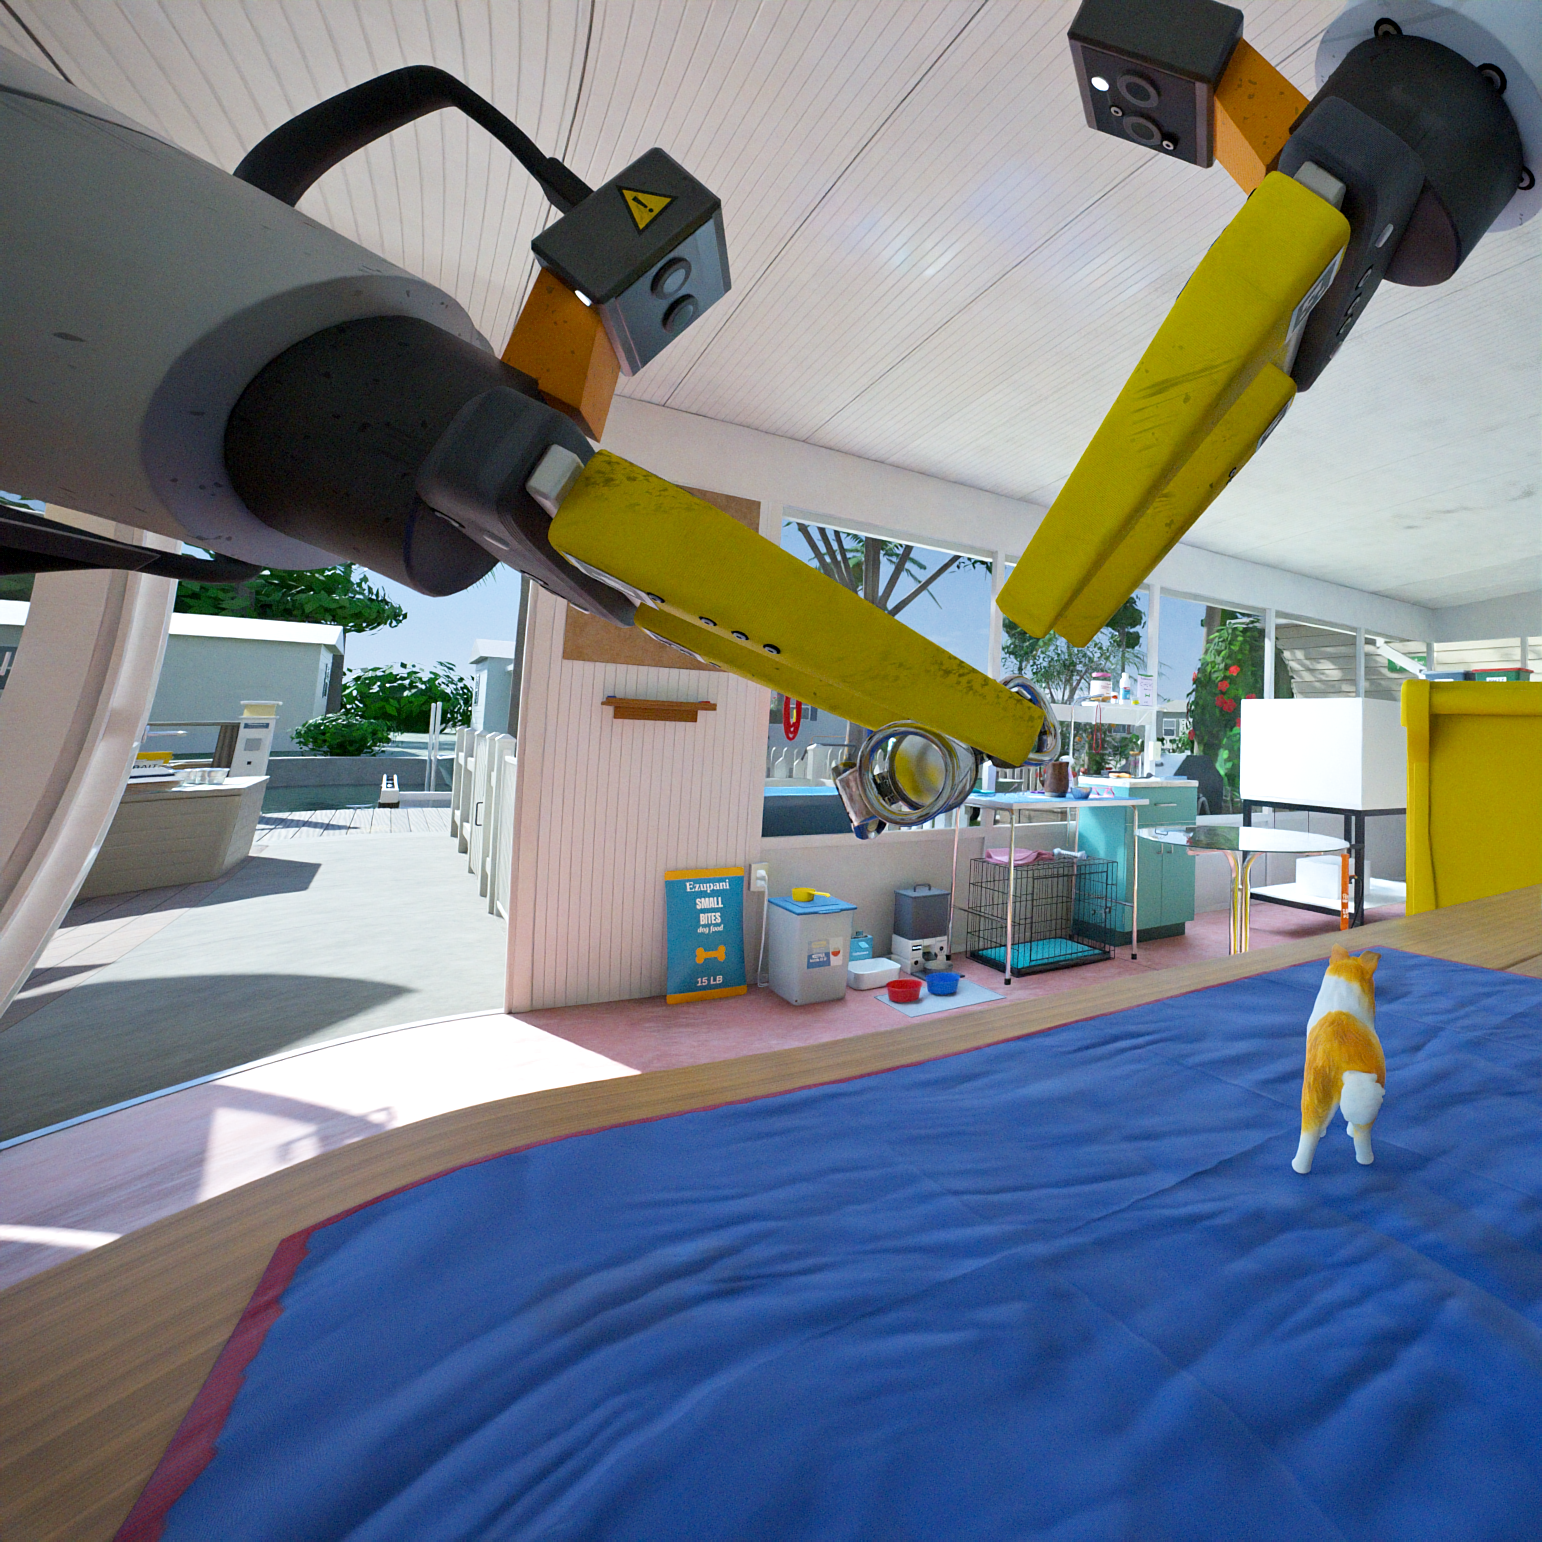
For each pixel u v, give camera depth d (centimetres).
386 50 187.9
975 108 199.6
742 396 342.0
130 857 534.2
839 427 372.8
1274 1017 52.5
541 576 20.3
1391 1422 20.4
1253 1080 42.3
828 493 392.9
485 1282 24.8
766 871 363.8
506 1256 25.7
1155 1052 45.9
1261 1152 34.4
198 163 17.7
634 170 19.9
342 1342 24.2
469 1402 21.6
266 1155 216.2
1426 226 20.9
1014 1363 21.5
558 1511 19.0
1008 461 414.3
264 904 470.9
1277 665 667.3
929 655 18.5
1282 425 381.4
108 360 15.6
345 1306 25.2
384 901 469.7
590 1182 29.4
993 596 454.4
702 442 356.5
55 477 16.6
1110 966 411.2
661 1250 25.7
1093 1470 18.7
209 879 546.1
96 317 15.5
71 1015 336.7
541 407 15.0
